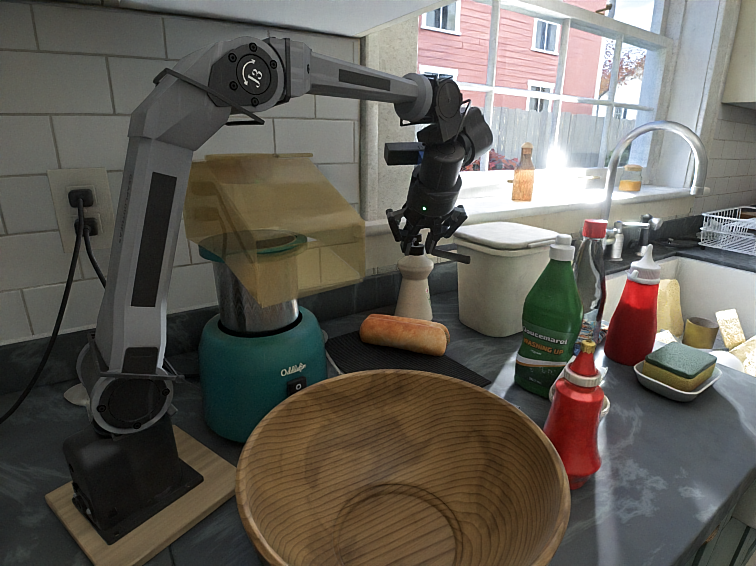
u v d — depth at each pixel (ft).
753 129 5.793
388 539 1.172
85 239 1.686
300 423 1.300
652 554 1.142
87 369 1.147
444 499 1.269
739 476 1.412
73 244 1.853
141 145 1.033
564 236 1.709
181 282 2.171
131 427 1.113
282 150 2.268
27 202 1.731
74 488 1.162
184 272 2.166
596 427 1.309
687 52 4.760
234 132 2.110
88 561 1.105
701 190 3.139
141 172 1.040
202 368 1.530
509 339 2.444
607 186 3.752
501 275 2.299
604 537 1.199
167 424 1.253
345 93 1.414
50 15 1.601
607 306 3.762
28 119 1.657
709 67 4.619
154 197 1.067
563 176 4.324
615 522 1.248
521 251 2.231
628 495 1.347
